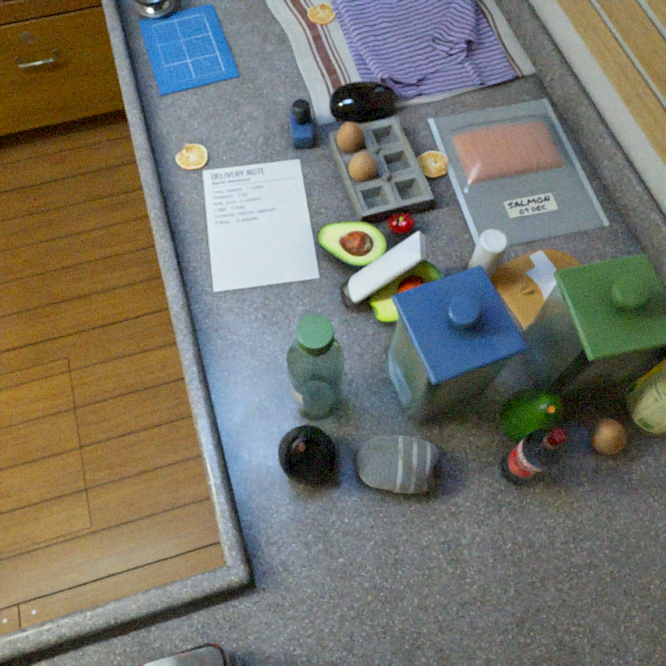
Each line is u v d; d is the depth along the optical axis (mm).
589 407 784
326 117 981
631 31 804
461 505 734
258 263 871
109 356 1810
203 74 1020
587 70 916
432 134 971
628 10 799
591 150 934
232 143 963
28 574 1561
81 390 1766
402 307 648
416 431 771
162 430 1717
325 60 1035
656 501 735
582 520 726
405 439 726
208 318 837
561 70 954
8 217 2014
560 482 745
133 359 1806
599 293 655
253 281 859
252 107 994
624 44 828
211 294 853
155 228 864
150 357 1809
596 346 629
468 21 1041
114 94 2007
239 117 986
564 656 667
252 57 1040
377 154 921
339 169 938
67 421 1729
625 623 680
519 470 693
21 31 1735
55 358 1808
